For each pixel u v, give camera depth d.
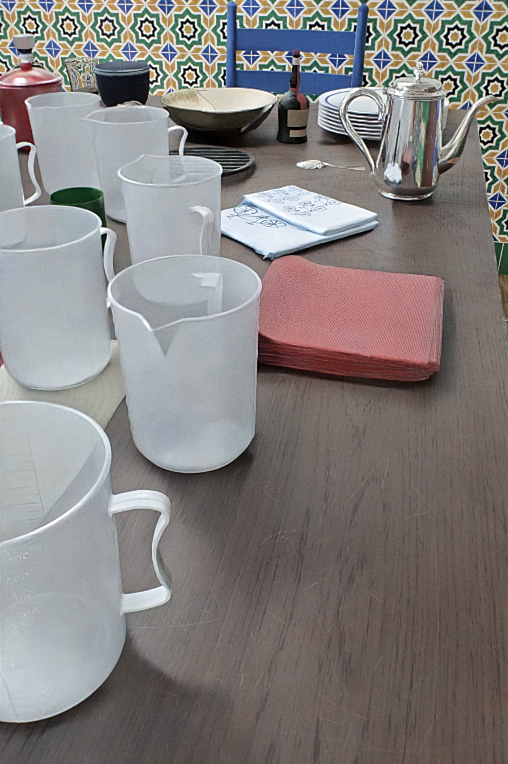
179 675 0.396
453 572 0.459
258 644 0.413
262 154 1.308
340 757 0.357
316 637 0.417
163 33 2.447
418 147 1.029
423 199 1.081
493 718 0.374
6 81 1.270
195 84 2.514
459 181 1.165
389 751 0.359
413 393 0.635
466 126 1.034
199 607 0.436
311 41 1.911
